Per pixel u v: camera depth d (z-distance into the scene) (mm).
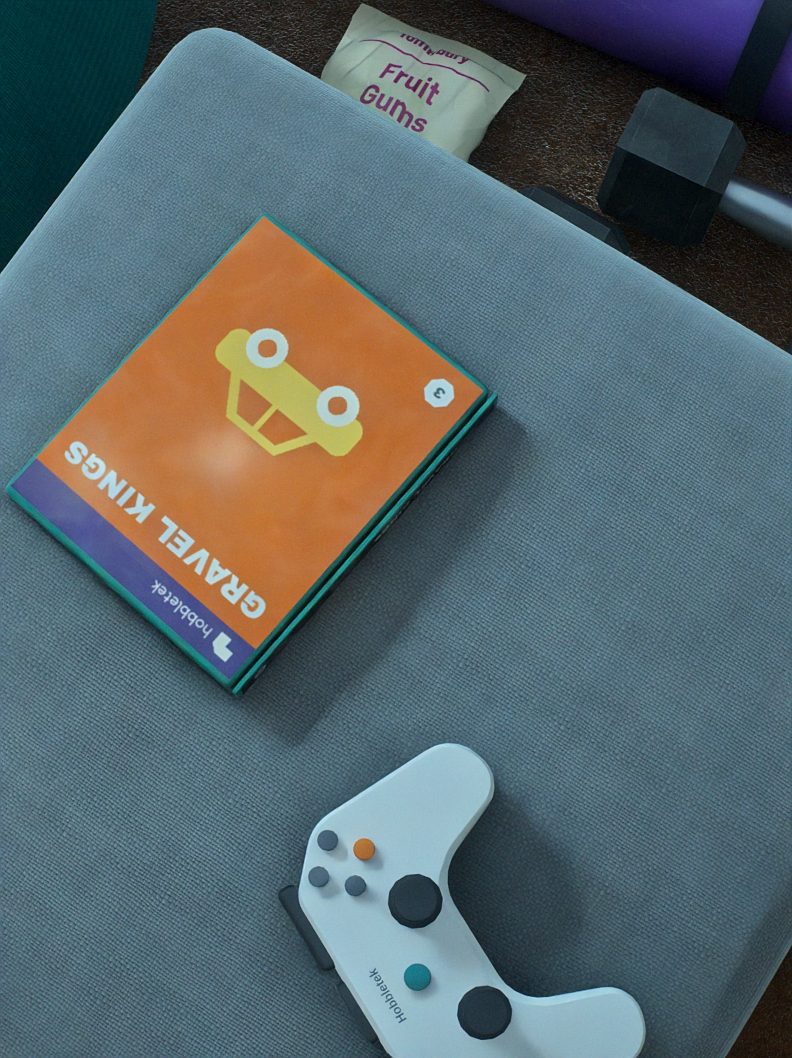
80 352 773
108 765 722
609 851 713
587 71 1214
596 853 713
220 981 697
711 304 1165
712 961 702
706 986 700
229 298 767
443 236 790
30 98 943
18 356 773
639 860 712
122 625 738
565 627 740
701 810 718
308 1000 695
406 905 670
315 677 735
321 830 688
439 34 1221
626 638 738
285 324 764
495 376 770
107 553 735
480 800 692
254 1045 690
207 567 733
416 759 698
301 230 790
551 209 1086
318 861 685
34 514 740
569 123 1202
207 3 1228
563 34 1185
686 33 1126
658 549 749
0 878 708
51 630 737
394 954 675
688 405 768
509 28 1223
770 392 772
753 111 1150
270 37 1220
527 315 779
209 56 819
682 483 757
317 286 769
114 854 711
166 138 805
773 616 741
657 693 731
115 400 754
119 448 748
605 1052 664
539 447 761
